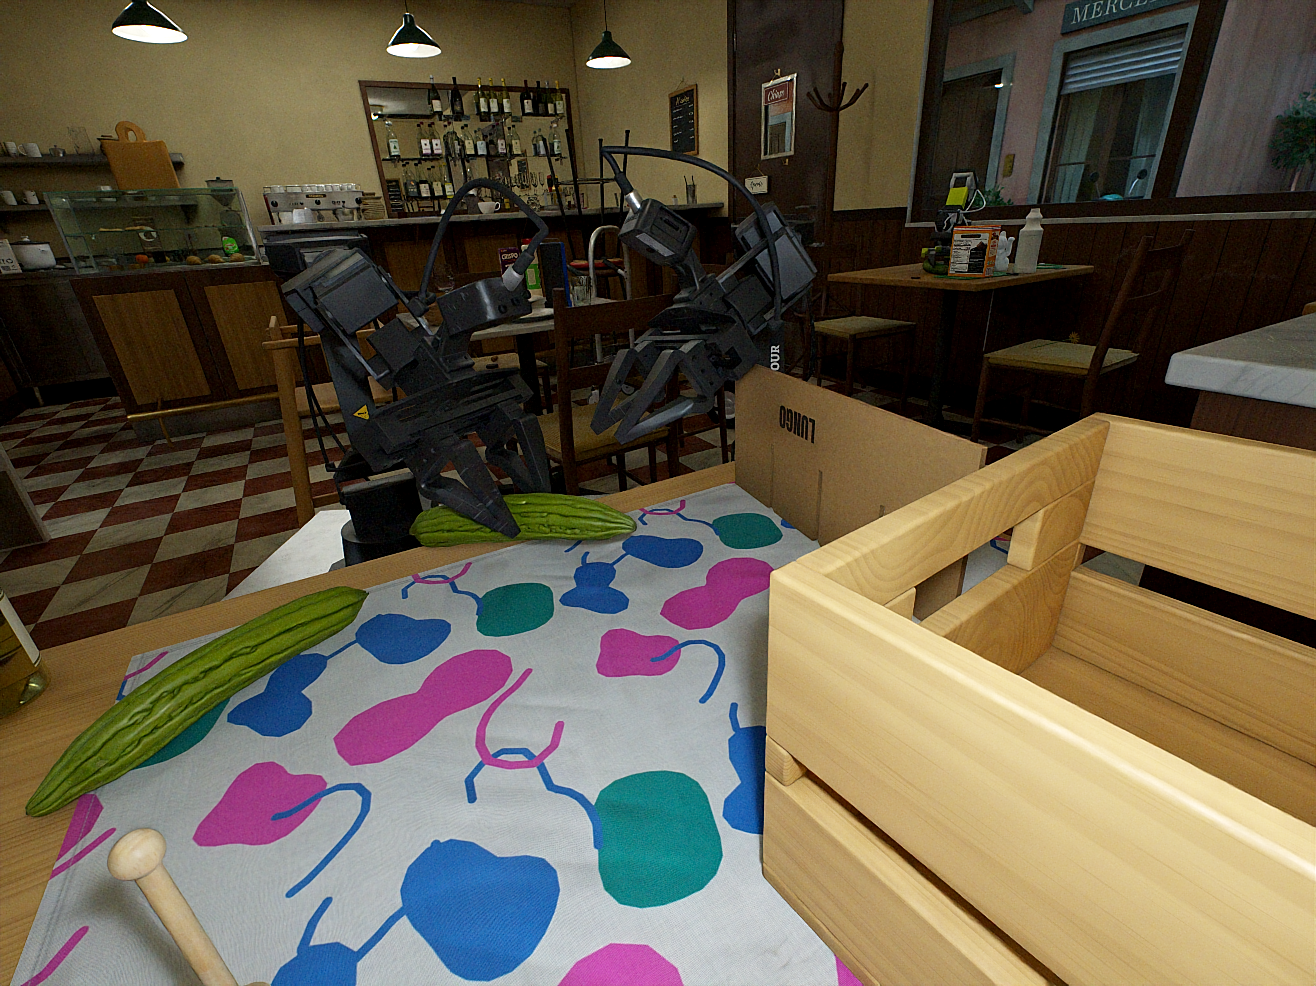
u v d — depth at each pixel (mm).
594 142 6070
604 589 463
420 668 391
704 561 493
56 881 272
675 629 413
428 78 5475
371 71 5260
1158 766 120
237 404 3500
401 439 394
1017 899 151
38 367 4443
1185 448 282
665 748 321
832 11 3337
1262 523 267
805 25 3515
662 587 461
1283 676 276
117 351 3321
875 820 186
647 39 4876
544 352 4285
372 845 279
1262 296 2124
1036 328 2813
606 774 308
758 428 561
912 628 163
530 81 5879
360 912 252
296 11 4899
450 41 5463
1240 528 274
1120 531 313
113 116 4597
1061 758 131
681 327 510
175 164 4853
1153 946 126
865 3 3155
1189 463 282
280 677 391
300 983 229
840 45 3060
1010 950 170
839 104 3111
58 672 410
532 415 482
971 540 249
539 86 5846
